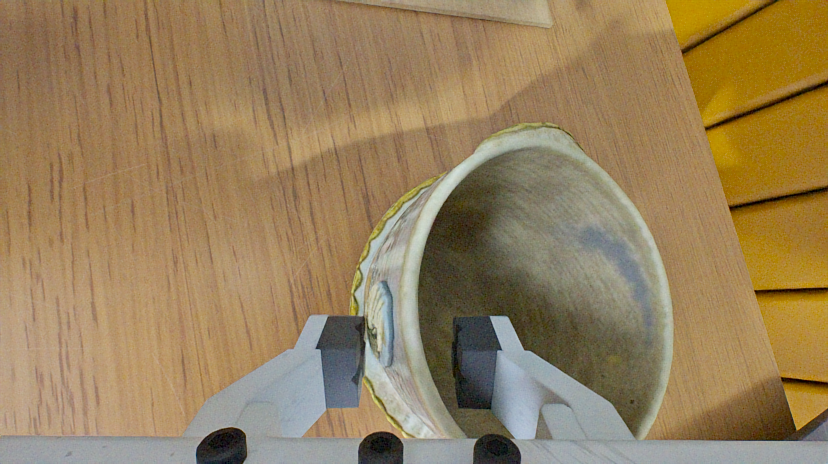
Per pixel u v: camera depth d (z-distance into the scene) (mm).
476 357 84
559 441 51
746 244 587
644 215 238
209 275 131
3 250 110
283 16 161
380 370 112
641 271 117
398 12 187
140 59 135
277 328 137
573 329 136
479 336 88
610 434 60
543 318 148
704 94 607
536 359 80
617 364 117
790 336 556
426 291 160
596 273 131
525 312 154
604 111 240
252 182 143
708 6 586
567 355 133
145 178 129
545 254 145
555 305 145
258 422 62
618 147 240
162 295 125
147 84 134
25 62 121
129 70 133
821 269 517
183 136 136
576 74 236
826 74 489
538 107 216
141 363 119
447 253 166
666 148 262
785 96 532
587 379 122
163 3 141
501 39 213
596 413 64
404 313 77
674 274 240
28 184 115
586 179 113
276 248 142
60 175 119
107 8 133
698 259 254
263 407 65
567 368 130
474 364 85
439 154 181
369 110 170
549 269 146
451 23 200
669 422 213
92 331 115
